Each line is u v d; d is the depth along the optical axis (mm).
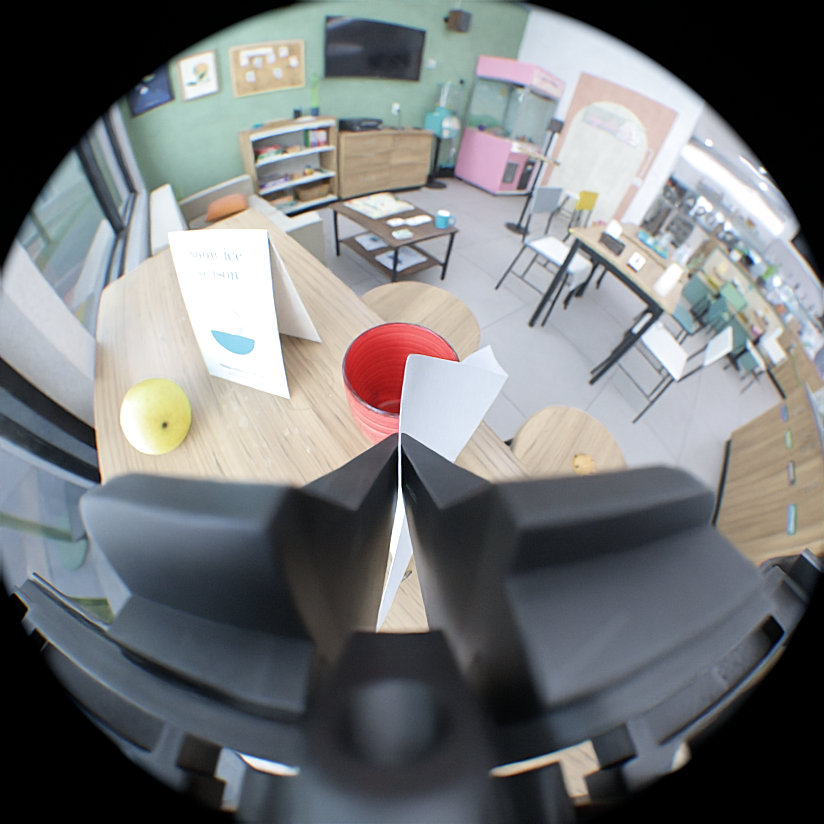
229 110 1090
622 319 2029
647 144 1478
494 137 2286
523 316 1795
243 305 173
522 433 552
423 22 947
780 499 693
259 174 1779
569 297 1815
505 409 1434
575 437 563
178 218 796
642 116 1257
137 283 305
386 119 1949
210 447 212
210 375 243
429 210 2447
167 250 349
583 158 2191
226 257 145
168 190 1031
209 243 138
